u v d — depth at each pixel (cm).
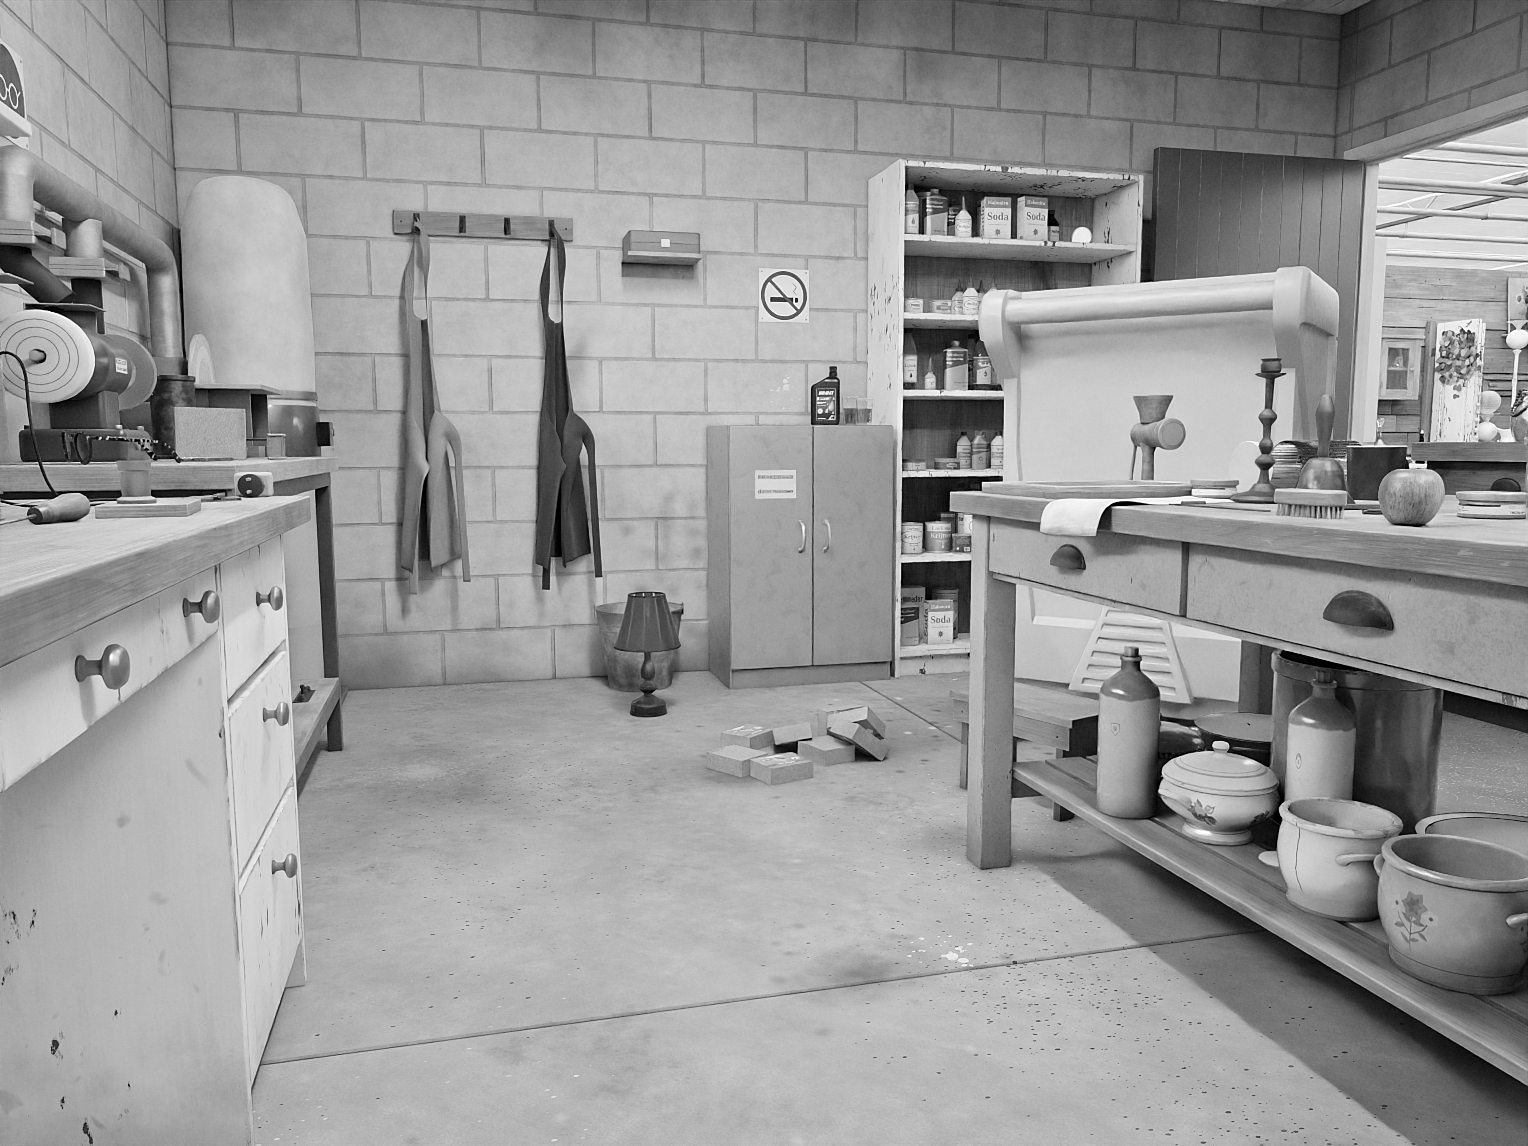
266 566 162.5
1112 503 184.1
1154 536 164.3
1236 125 475.6
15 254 213.4
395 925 207.5
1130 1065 159.8
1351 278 478.4
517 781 296.6
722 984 184.3
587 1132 144.7
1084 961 192.0
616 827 260.4
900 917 210.2
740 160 423.2
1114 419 304.4
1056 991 181.5
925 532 439.3
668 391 425.9
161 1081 134.5
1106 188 443.3
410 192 394.7
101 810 129.5
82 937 130.4
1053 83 452.2
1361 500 191.3
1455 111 429.7
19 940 128.7
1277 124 480.5
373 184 391.3
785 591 406.9
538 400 413.9
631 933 203.7
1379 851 155.4
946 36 438.5
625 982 185.1
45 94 258.8
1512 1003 135.0
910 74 436.6
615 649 401.9
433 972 188.9
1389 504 130.9
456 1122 146.9
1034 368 314.5
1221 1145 141.5
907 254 440.4
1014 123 449.8
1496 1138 142.7
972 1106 150.0
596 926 206.8
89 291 255.3
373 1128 145.7
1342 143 484.9
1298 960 192.0
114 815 129.9
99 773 129.0
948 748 327.2
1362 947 150.1
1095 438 307.8
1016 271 455.9
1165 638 301.1
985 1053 163.1
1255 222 464.4
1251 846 188.0
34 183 220.3
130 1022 132.8
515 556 418.0
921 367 449.9
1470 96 423.4
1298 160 466.0
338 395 396.0
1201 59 467.8
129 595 82.2
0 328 180.5
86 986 131.1
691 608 437.7
